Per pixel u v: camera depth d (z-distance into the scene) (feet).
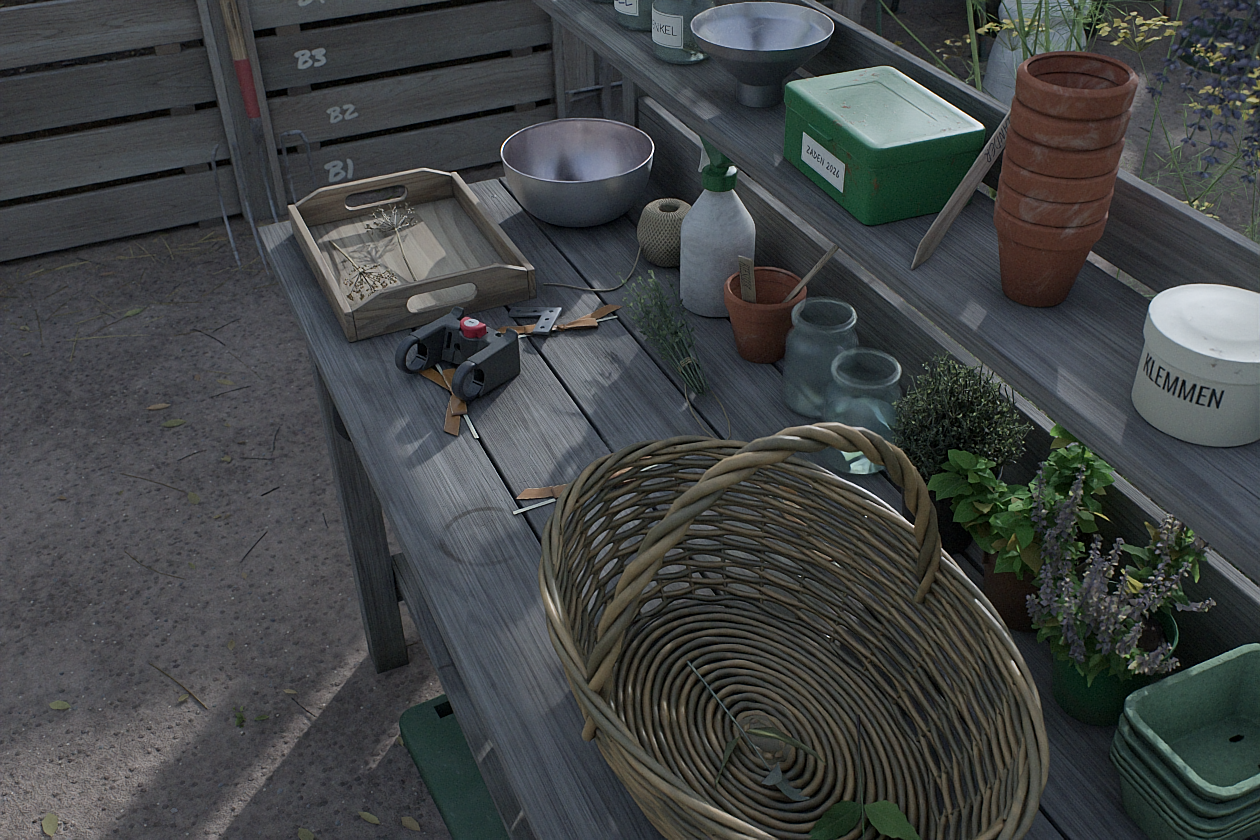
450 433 4.255
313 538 7.784
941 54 14.315
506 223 5.482
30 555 7.702
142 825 6.111
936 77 3.713
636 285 4.660
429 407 4.379
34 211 10.451
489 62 11.432
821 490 3.326
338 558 7.634
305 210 5.375
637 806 3.031
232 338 9.669
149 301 10.132
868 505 3.222
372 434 4.257
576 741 3.193
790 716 3.214
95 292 10.267
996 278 3.211
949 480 3.399
